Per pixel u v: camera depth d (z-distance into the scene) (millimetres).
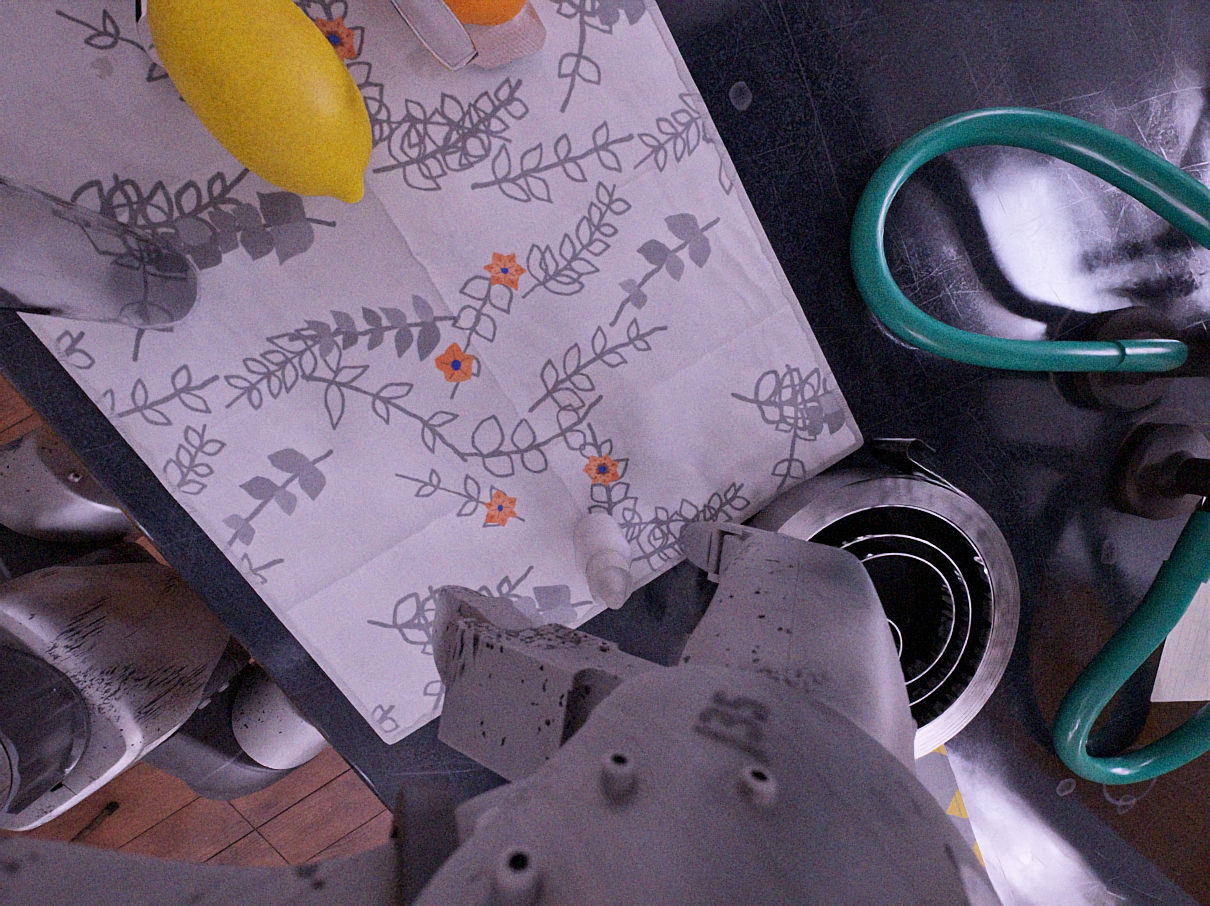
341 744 220
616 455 217
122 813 1005
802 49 204
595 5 189
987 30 214
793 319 220
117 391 185
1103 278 242
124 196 176
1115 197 236
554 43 189
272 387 193
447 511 210
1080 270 239
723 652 72
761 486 230
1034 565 262
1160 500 253
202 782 309
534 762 87
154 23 128
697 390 219
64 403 184
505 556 217
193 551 198
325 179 158
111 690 248
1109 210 237
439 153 189
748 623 78
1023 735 279
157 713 261
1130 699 287
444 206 192
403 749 225
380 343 196
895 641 225
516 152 193
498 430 208
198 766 302
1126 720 289
